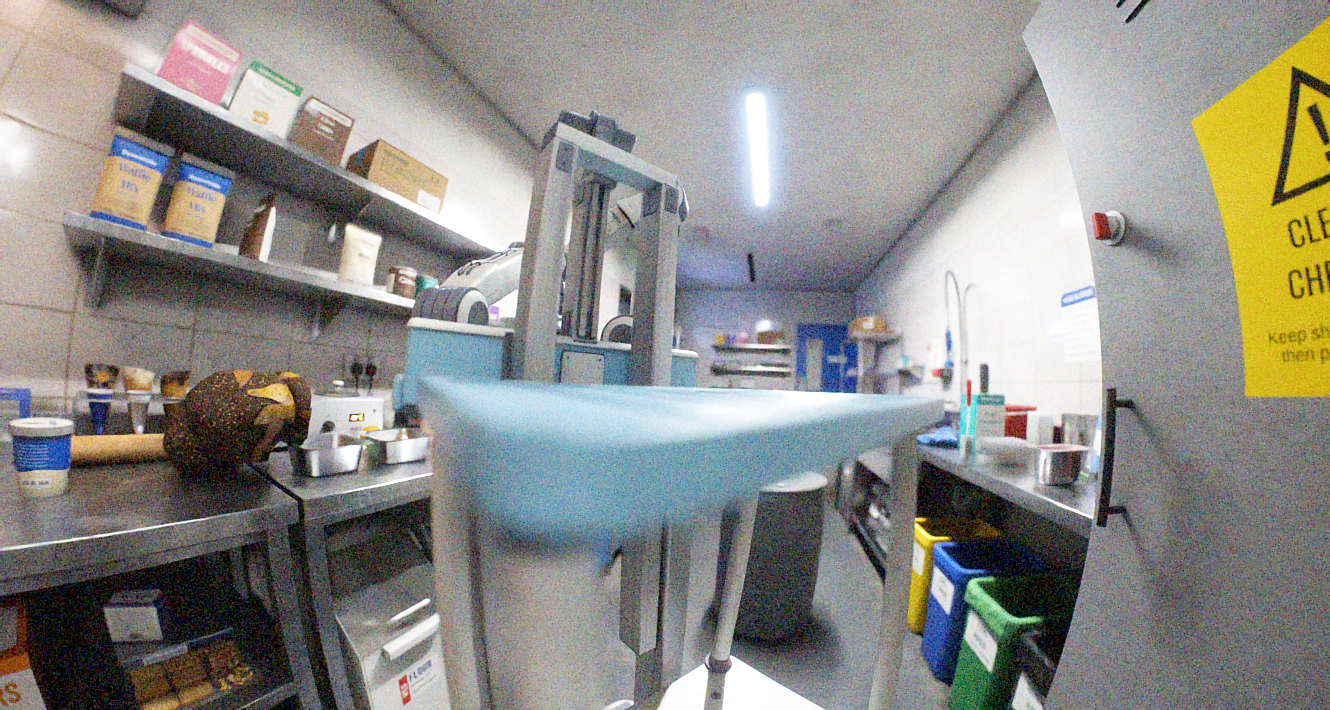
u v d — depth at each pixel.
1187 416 0.201
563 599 0.097
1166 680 0.138
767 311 5.428
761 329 5.425
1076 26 0.279
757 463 0.109
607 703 0.954
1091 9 0.243
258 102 0.576
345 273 0.928
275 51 0.674
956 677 0.808
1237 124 0.116
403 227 1.203
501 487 0.075
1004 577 0.859
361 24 0.922
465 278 0.585
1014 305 1.468
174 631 0.323
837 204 2.663
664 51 1.379
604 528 0.074
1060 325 1.133
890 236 3.110
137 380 0.411
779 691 0.470
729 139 2.015
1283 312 0.101
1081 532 0.463
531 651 0.093
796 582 1.325
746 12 1.139
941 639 0.977
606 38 1.308
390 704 0.526
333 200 0.934
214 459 0.428
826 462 0.141
